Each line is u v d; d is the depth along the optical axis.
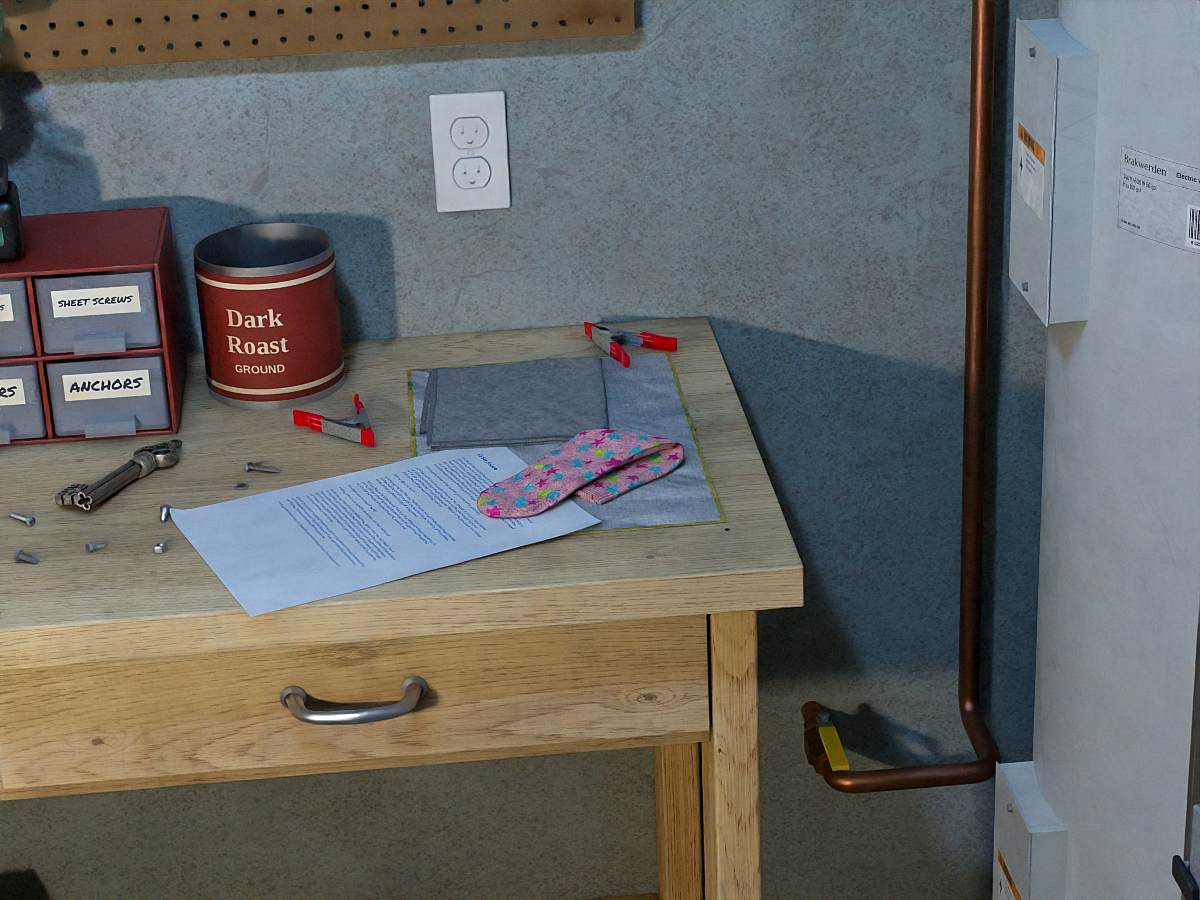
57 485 2.150
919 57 2.383
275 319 2.253
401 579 1.960
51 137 2.334
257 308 2.247
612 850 2.698
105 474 2.167
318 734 2.023
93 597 1.952
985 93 2.361
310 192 2.378
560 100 2.366
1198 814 1.427
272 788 2.628
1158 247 1.944
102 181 2.355
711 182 2.412
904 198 2.437
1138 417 2.012
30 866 2.637
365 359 2.391
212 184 2.366
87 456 2.204
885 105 2.399
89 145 2.340
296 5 2.282
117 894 2.661
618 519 2.042
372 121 2.357
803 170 2.416
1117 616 2.096
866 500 2.562
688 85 2.372
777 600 1.964
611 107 2.373
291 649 1.991
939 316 2.490
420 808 2.655
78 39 2.276
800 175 2.418
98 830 2.628
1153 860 2.140
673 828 2.588
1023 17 2.377
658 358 2.361
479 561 1.984
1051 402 2.163
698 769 2.564
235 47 2.292
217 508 2.093
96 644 1.923
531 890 2.708
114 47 2.306
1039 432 2.551
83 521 2.081
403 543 2.016
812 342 2.488
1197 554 2.005
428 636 1.998
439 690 2.018
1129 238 1.970
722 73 2.371
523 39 2.315
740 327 2.474
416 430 2.226
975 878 2.757
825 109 2.394
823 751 2.549
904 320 2.488
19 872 2.639
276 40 2.293
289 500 2.102
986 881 2.760
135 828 2.632
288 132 2.353
